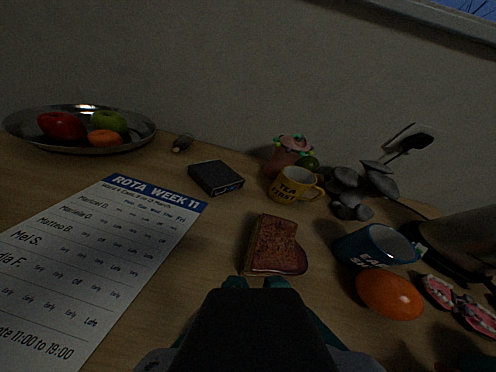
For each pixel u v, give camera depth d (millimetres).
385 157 487
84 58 428
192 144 517
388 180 360
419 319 267
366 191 394
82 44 404
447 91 345
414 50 309
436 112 377
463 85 333
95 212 276
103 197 301
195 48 368
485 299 326
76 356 161
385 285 233
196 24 337
